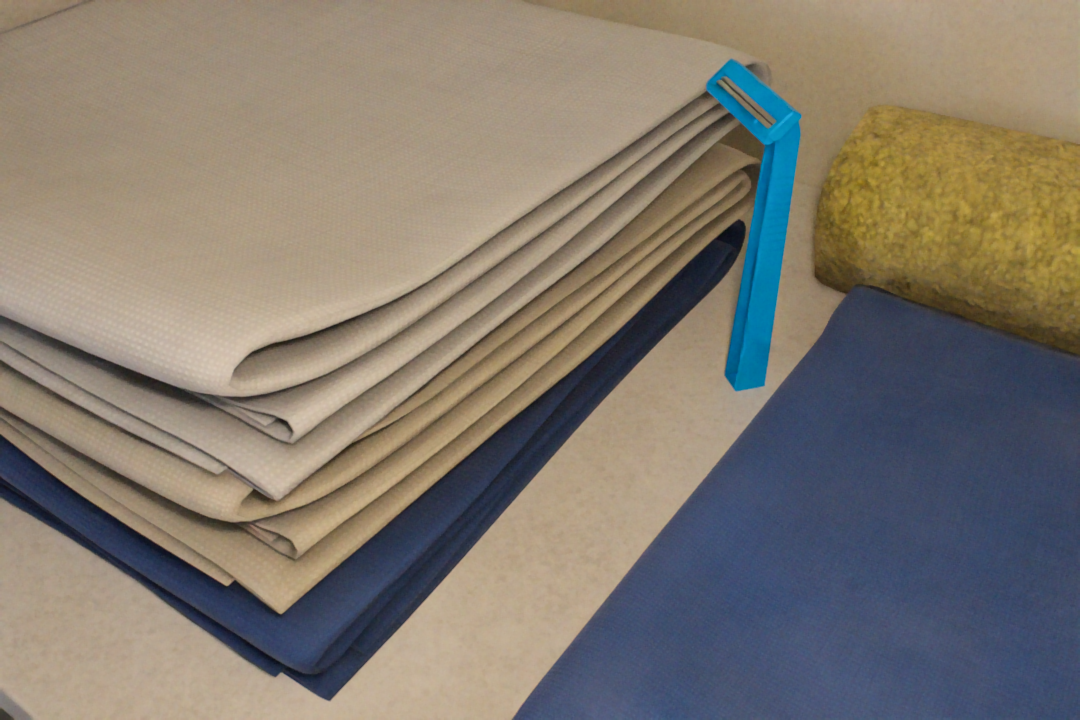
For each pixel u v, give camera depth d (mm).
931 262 421
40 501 340
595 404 409
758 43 541
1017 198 403
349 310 261
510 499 369
